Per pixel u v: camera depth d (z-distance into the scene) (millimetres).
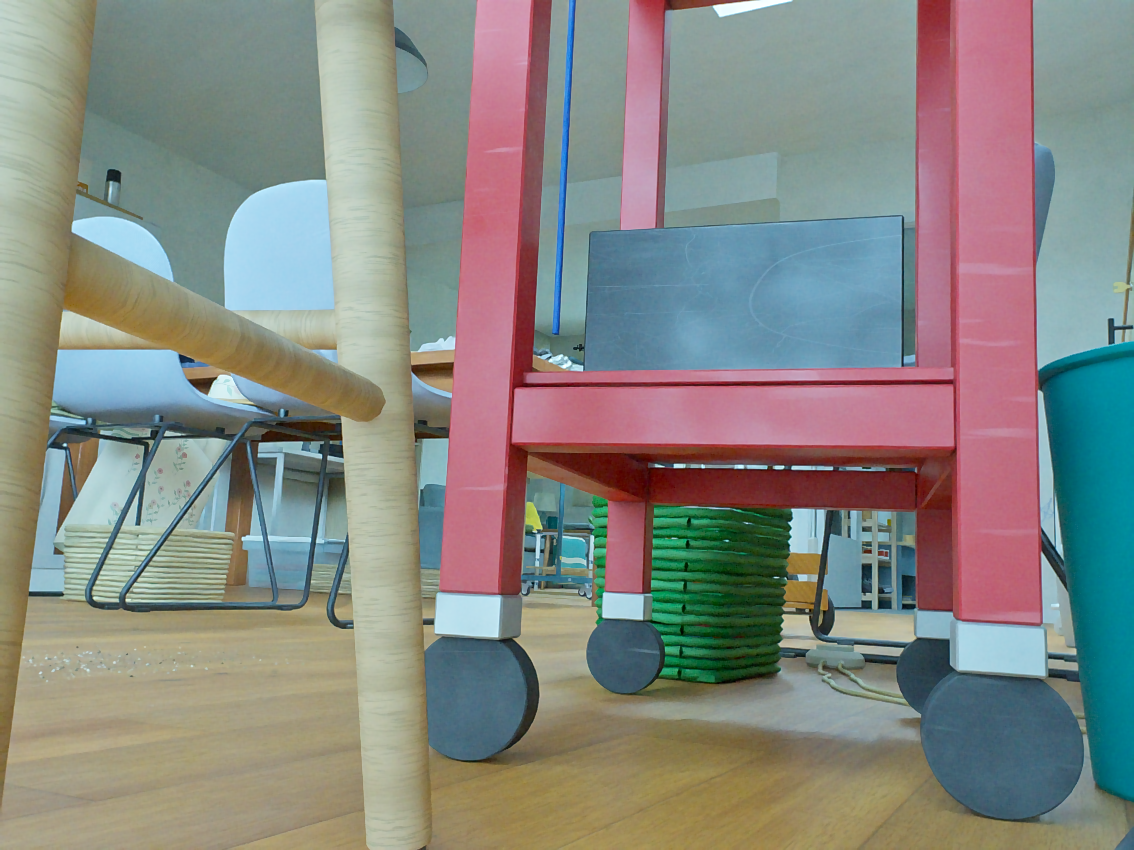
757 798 499
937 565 858
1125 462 546
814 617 1995
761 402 535
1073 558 588
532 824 424
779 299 606
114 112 5835
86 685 813
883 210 5642
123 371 2213
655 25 1006
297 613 2166
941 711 493
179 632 1445
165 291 242
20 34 199
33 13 201
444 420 2191
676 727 729
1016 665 481
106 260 222
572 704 831
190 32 4910
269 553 2386
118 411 2322
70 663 972
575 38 4779
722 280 618
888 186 5649
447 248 7061
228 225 6738
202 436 2429
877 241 595
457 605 563
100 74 5387
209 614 1966
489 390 577
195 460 2847
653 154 986
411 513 376
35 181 195
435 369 3152
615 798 482
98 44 5075
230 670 970
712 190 6049
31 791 445
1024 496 491
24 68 198
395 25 4746
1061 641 2754
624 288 634
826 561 1983
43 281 194
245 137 6076
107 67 5306
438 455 8823
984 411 502
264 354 288
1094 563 565
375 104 380
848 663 1359
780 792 517
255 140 6111
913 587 7715
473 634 558
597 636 936
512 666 555
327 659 1129
